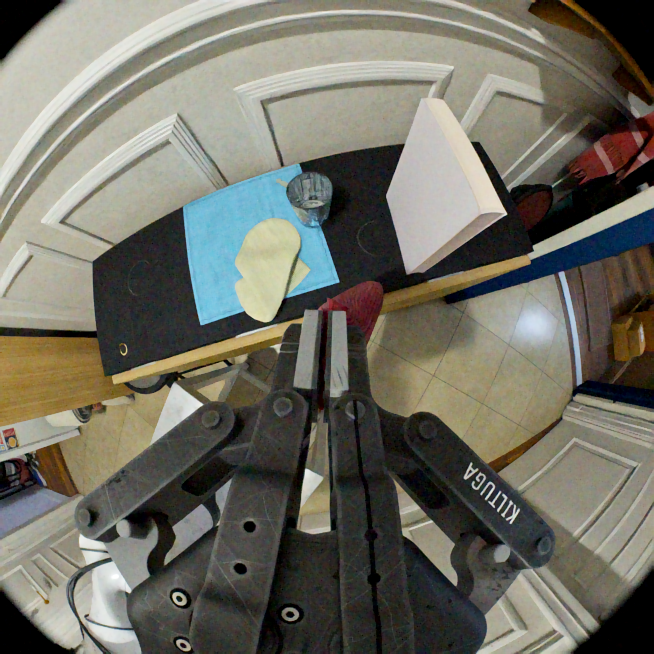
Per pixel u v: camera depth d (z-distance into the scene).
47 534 0.506
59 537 0.559
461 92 0.241
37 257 0.272
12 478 0.789
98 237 0.349
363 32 0.143
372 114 0.295
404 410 1.040
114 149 0.202
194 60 0.137
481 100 0.245
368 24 0.130
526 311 1.021
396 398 1.044
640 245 0.142
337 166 0.339
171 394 0.536
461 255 0.323
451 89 0.237
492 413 1.011
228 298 0.338
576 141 0.288
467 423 1.017
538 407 0.991
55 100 0.070
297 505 0.056
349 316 0.103
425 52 0.169
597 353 0.966
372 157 0.337
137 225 0.386
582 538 0.276
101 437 1.121
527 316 1.020
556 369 0.992
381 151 0.337
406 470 0.059
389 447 0.056
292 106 0.254
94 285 0.357
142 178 0.281
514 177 0.549
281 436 0.054
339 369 0.071
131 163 0.240
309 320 0.087
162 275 0.347
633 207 0.131
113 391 0.863
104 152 0.196
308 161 0.342
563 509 0.476
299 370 0.070
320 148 0.362
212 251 0.342
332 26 0.133
